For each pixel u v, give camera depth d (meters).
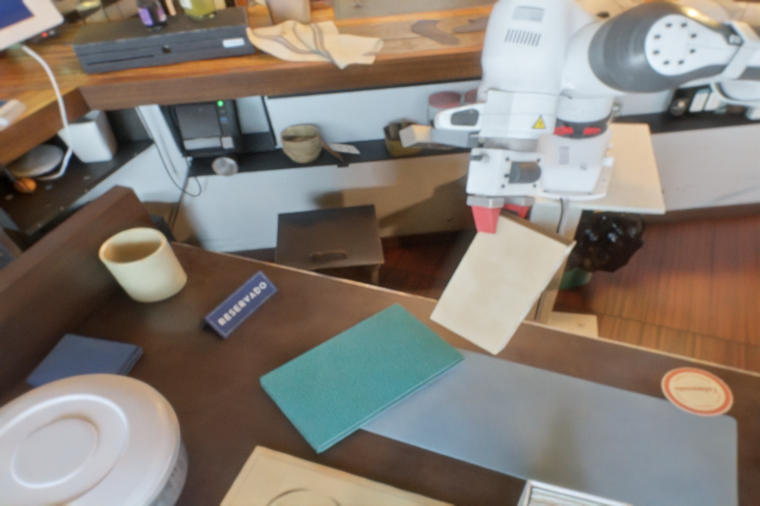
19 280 0.807
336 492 0.693
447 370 0.810
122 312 0.950
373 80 1.616
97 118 1.664
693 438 0.719
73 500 0.582
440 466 0.715
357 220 1.895
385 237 2.313
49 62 1.699
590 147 1.085
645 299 2.075
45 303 0.859
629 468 0.696
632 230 1.838
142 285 0.922
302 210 2.162
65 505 0.575
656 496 0.669
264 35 1.632
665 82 0.559
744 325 1.960
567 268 1.909
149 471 0.606
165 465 0.620
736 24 0.559
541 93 0.618
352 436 0.753
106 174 1.713
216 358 0.865
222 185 2.031
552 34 0.600
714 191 2.263
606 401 0.766
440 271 2.250
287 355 0.859
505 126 0.622
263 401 0.802
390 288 2.197
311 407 0.773
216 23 1.591
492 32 0.620
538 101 0.615
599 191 1.107
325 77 1.597
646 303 2.061
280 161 1.849
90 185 1.671
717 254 2.223
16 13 1.293
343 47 1.633
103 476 0.600
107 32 1.594
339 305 0.929
